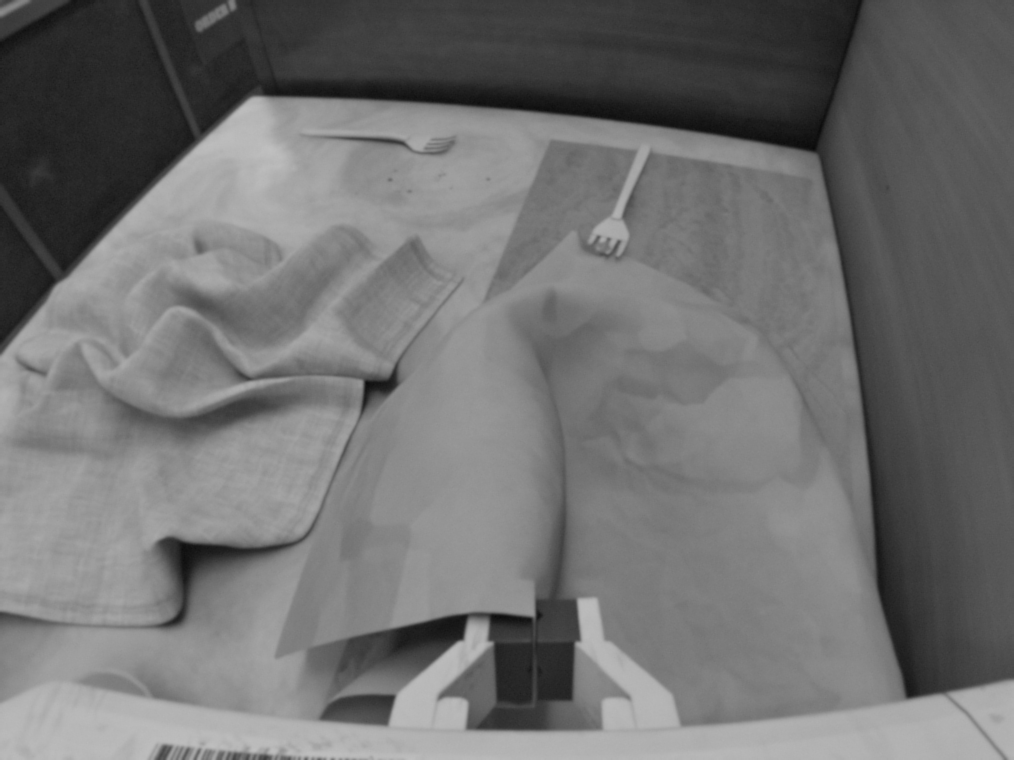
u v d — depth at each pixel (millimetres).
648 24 431
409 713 97
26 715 79
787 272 361
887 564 236
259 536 252
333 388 300
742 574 214
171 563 236
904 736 75
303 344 294
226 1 1621
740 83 448
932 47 251
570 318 241
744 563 215
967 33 214
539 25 456
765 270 363
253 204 433
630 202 410
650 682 103
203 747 78
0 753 71
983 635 156
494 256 380
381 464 195
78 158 1275
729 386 239
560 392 243
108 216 1415
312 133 493
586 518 243
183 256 357
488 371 195
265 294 317
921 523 215
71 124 1227
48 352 322
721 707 196
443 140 476
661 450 241
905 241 275
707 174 431
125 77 1347
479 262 377
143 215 436
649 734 83
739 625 206
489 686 118
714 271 363
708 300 322
